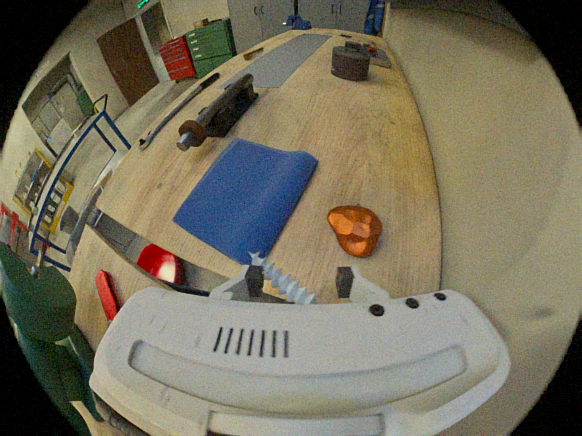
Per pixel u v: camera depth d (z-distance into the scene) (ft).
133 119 7.015
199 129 0.826
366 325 0.231
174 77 7.690
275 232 0.733
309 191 0.839
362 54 1.121
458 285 0.515
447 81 0.665
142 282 0.679
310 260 0.711
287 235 0.757
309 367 0.177
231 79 1.454
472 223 0.514
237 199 0.817
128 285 0.670
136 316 0.211
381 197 0.815
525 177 0.232
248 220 0.743
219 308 0.262
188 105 1.299
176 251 0.742
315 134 1.003
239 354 0.190
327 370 0.172
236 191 0.835
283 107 1.142
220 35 5.211
